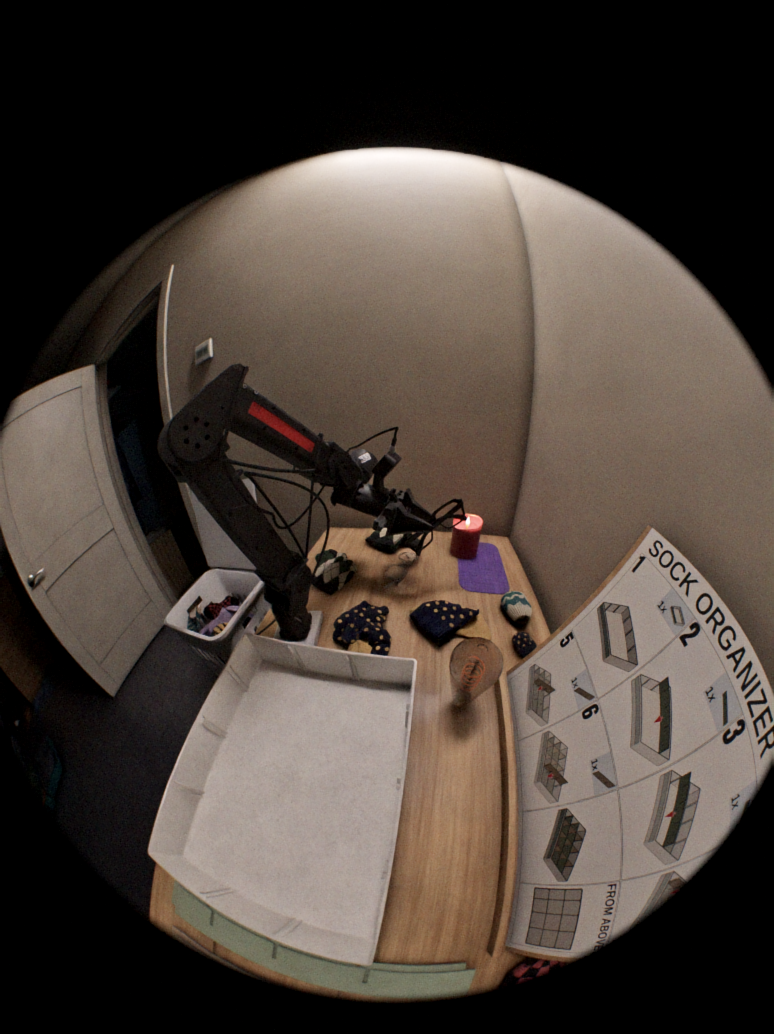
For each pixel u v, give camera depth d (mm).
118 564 917
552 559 467
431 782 238
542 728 230
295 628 395
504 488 669
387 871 111
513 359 435
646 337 85
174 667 1074
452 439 609
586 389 262
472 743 276
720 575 81
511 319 359
